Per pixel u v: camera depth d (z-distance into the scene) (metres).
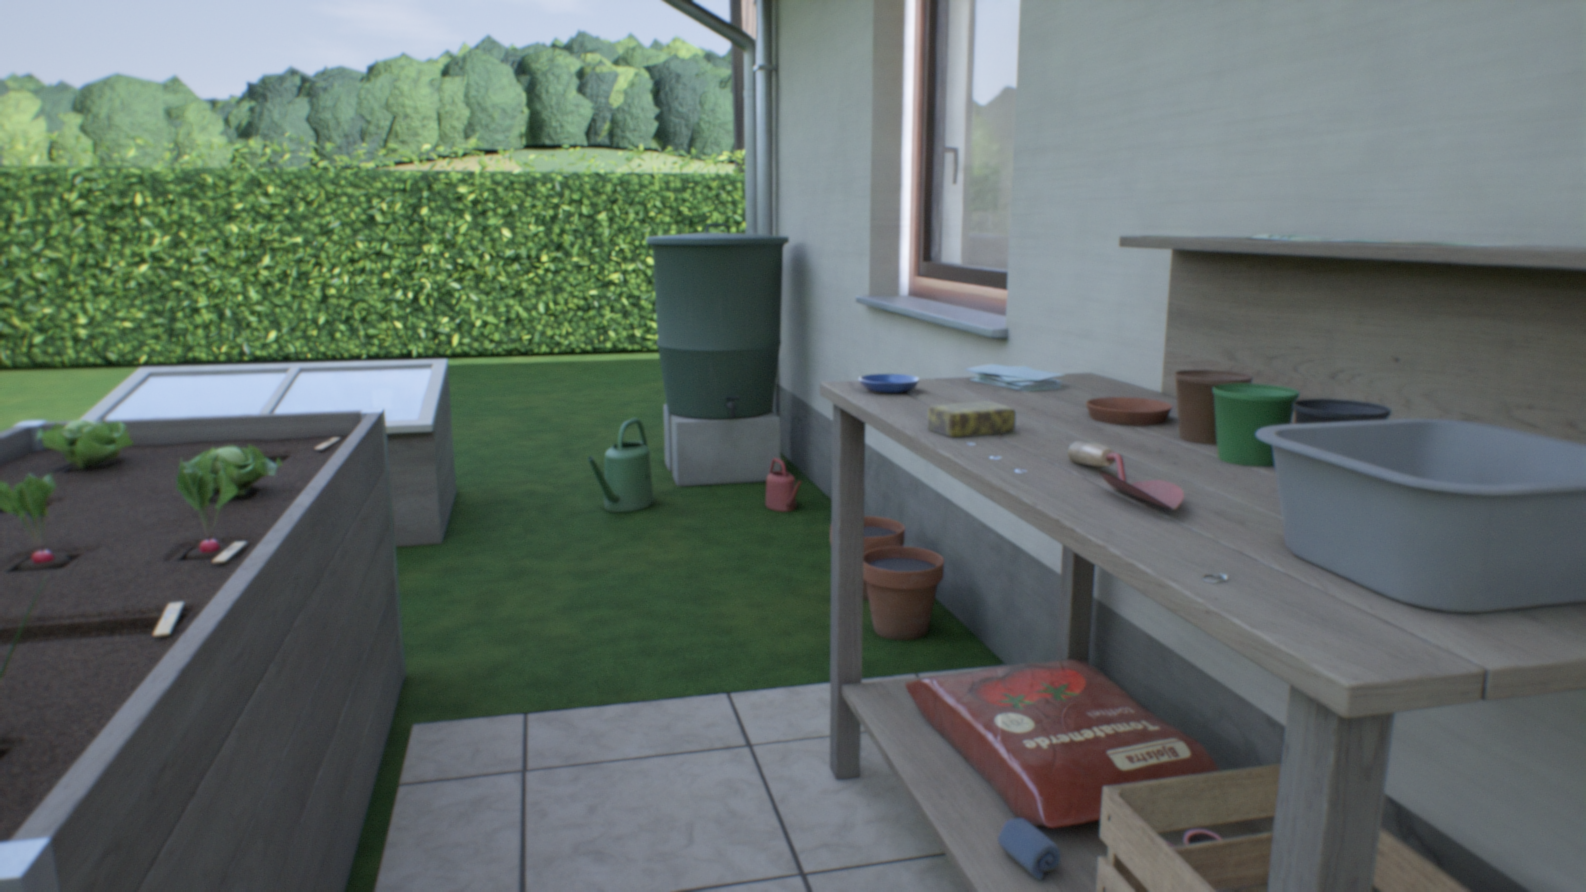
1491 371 1.335
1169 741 1.825
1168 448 1.568
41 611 1.462
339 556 2.025
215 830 1.223
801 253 4.916
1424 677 0.790
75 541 1.776
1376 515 0.939
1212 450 1.555
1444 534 0.887
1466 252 1.234
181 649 1.188
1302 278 1.656
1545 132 1.292
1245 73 1.825
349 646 2.080
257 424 2.594
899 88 3.823
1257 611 0.918
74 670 1.271
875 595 3.061
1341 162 1.619
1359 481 0.951
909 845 2.069
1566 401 1.239
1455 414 1.391
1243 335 1.801
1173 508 1.185
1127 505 1.257
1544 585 0.914
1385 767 0.838
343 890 1.913
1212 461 1.484
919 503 3.522
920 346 3.442
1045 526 1.234
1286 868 0.881
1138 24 2.135
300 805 1.627
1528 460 1.057
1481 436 1.109
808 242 4.781
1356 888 0.857
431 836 2.097
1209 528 1.164
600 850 2.053
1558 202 1.280
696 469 4.826
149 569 1.636
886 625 3.069
